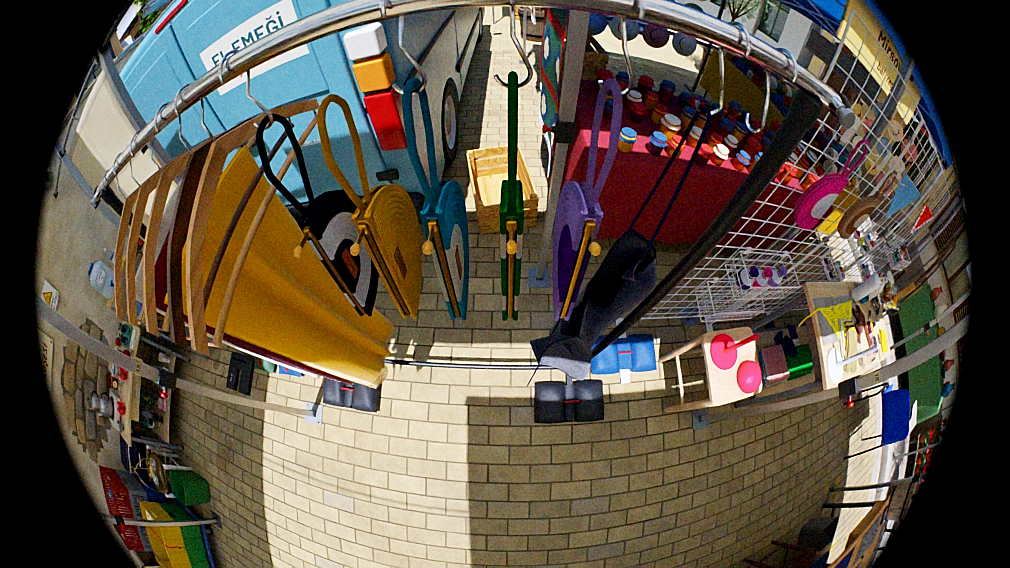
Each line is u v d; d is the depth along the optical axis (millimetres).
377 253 347
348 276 402
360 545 1030
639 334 1505
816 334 753
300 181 1202
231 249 381
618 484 1199
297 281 594
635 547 1014
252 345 539
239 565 734
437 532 1105
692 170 1088
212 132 797
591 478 1226
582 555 1025
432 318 1615
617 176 1169
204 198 202
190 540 539
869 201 352
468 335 1571
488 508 1173
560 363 990
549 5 133
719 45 130
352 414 1376
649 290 449
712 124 1251
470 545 1074
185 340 212
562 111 739
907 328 893
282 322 518
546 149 2192
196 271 200
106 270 678
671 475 1189
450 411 1398
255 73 630
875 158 1401
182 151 806
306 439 1293
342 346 771
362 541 1044
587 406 1328
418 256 487
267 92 723
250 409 1336
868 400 1065
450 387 1455
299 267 598
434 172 294
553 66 1121
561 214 411
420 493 1203
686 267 433
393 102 894
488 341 1556
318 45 625
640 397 1397
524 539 1089
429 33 1112
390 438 1330
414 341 1559
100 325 646
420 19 951
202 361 1447
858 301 778
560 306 436
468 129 2327
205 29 354
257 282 468
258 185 435
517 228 314
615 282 626
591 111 1252
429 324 1600
